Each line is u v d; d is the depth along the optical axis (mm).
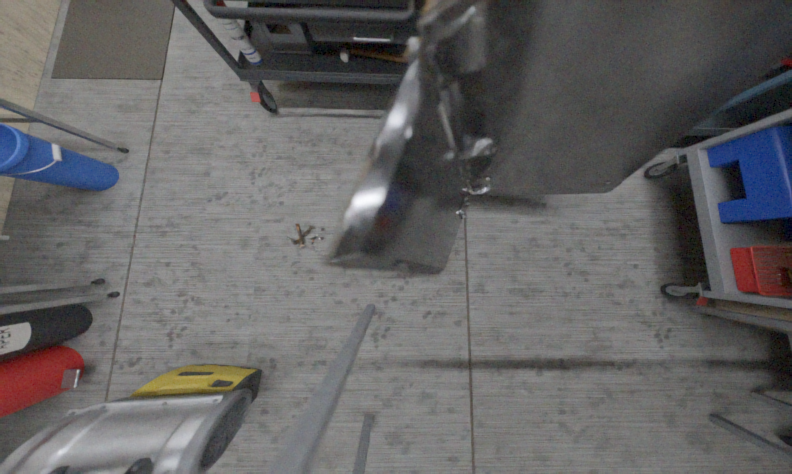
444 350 800
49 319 708
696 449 762
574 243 858
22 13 888
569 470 750
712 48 237
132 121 914
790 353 808
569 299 829
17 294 816
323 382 315
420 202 383
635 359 801
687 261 852
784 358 805
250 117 920
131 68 942
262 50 749
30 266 830
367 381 784
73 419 504
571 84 314
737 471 754
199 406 560
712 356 804
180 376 677
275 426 762
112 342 795
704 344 810
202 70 949
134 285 823
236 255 842
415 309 819
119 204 865
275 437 757
